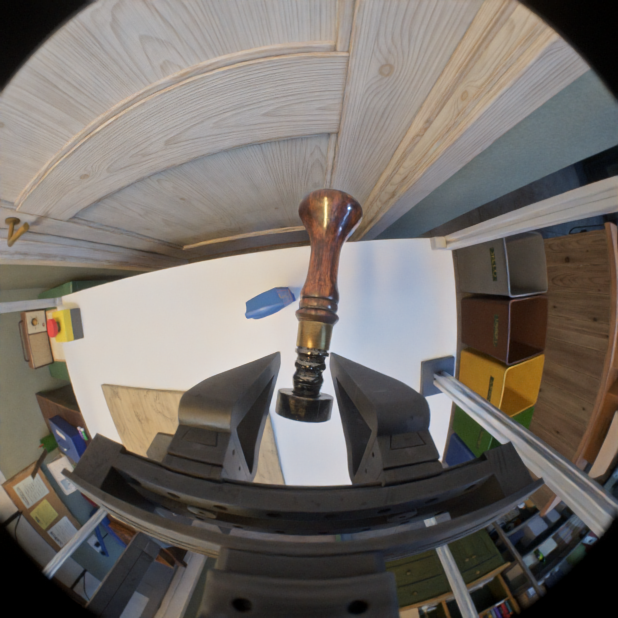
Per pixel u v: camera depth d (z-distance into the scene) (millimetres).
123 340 350
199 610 559
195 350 345
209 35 94
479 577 478
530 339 847
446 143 212
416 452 57
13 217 169
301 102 218
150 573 734
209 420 64
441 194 417
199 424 64
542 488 488
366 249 324
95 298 347
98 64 63
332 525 54
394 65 143
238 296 336
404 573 867
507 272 719
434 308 326
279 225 860
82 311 352
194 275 336
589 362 431
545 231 1070
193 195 470
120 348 352
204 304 339
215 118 222
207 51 115
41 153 117
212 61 128
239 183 461
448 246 297
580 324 505
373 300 329
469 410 218
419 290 325
